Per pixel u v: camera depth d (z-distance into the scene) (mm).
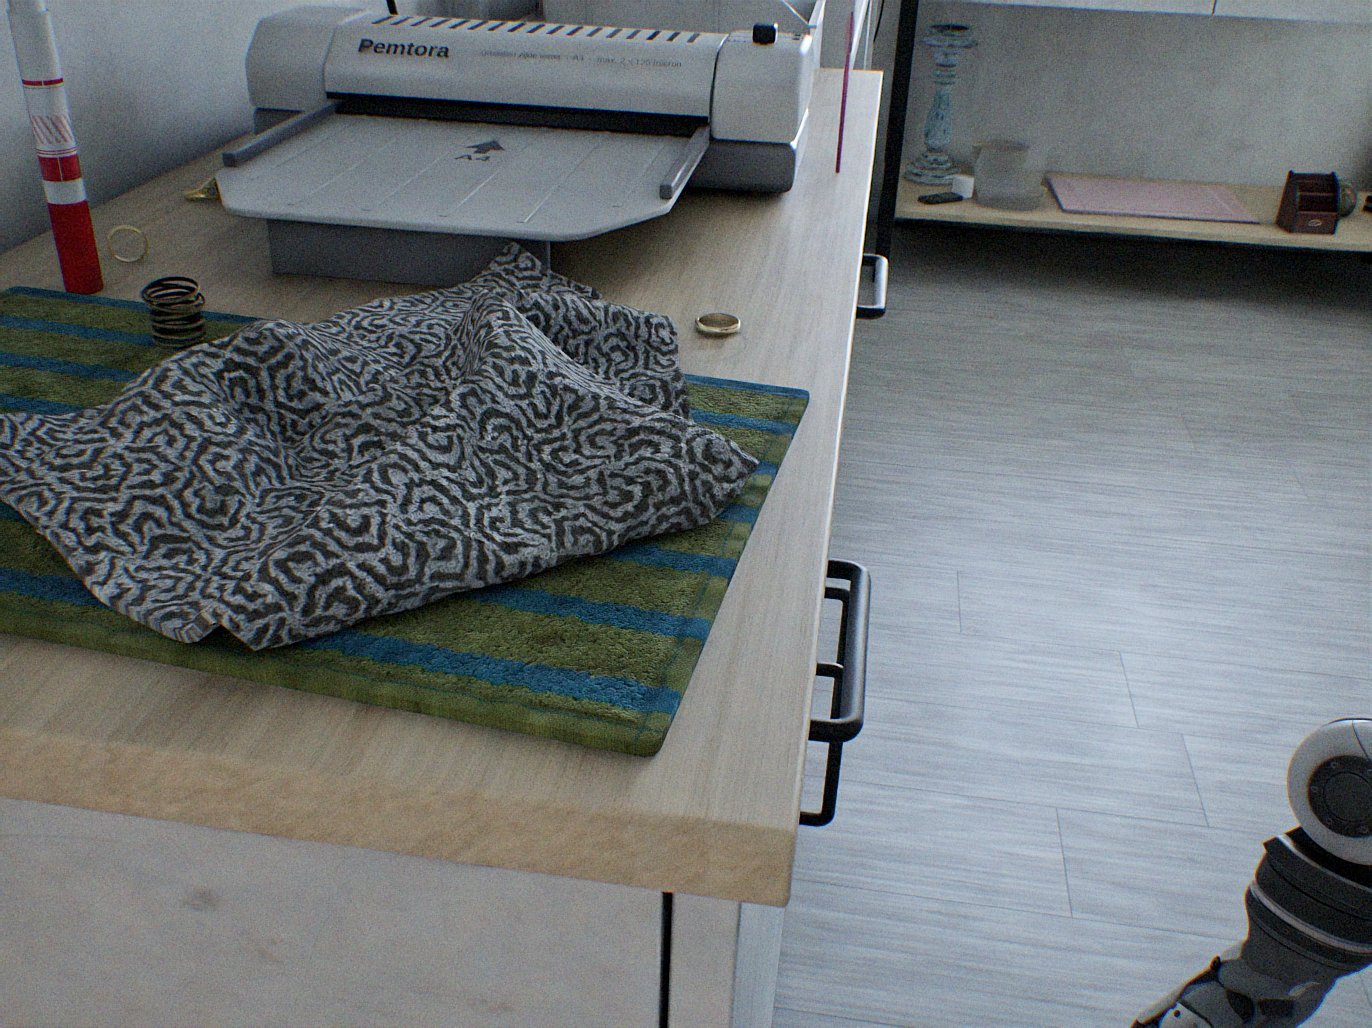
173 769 324
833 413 512
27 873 359
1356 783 579
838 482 2455
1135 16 3631
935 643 1992
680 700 344
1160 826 1647
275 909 350
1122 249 3828
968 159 3890
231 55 885
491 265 601
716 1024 347
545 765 321
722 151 768
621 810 308
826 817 886
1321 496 2466
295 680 343
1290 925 606
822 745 1768
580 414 427
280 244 628
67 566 387
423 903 340
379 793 316
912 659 1953
